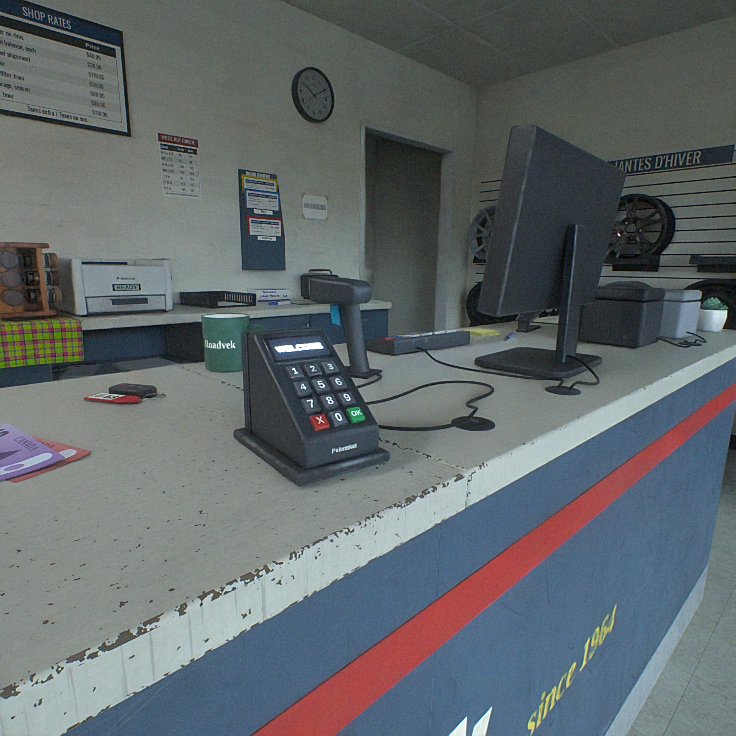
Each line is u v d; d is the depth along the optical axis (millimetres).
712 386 1282
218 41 2582
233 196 2777
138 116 2375
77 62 2160
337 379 466
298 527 352
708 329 1502
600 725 1040
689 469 1249
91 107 2223
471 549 538
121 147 2345
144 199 2453
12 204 2092
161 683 299
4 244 1697
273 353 461
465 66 3669
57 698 229
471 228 4101
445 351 1091
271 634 355
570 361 906
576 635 834
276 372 448
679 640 1535
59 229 2224
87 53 2180
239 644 336
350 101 3237
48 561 308
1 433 521
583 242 867
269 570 306
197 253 2685
